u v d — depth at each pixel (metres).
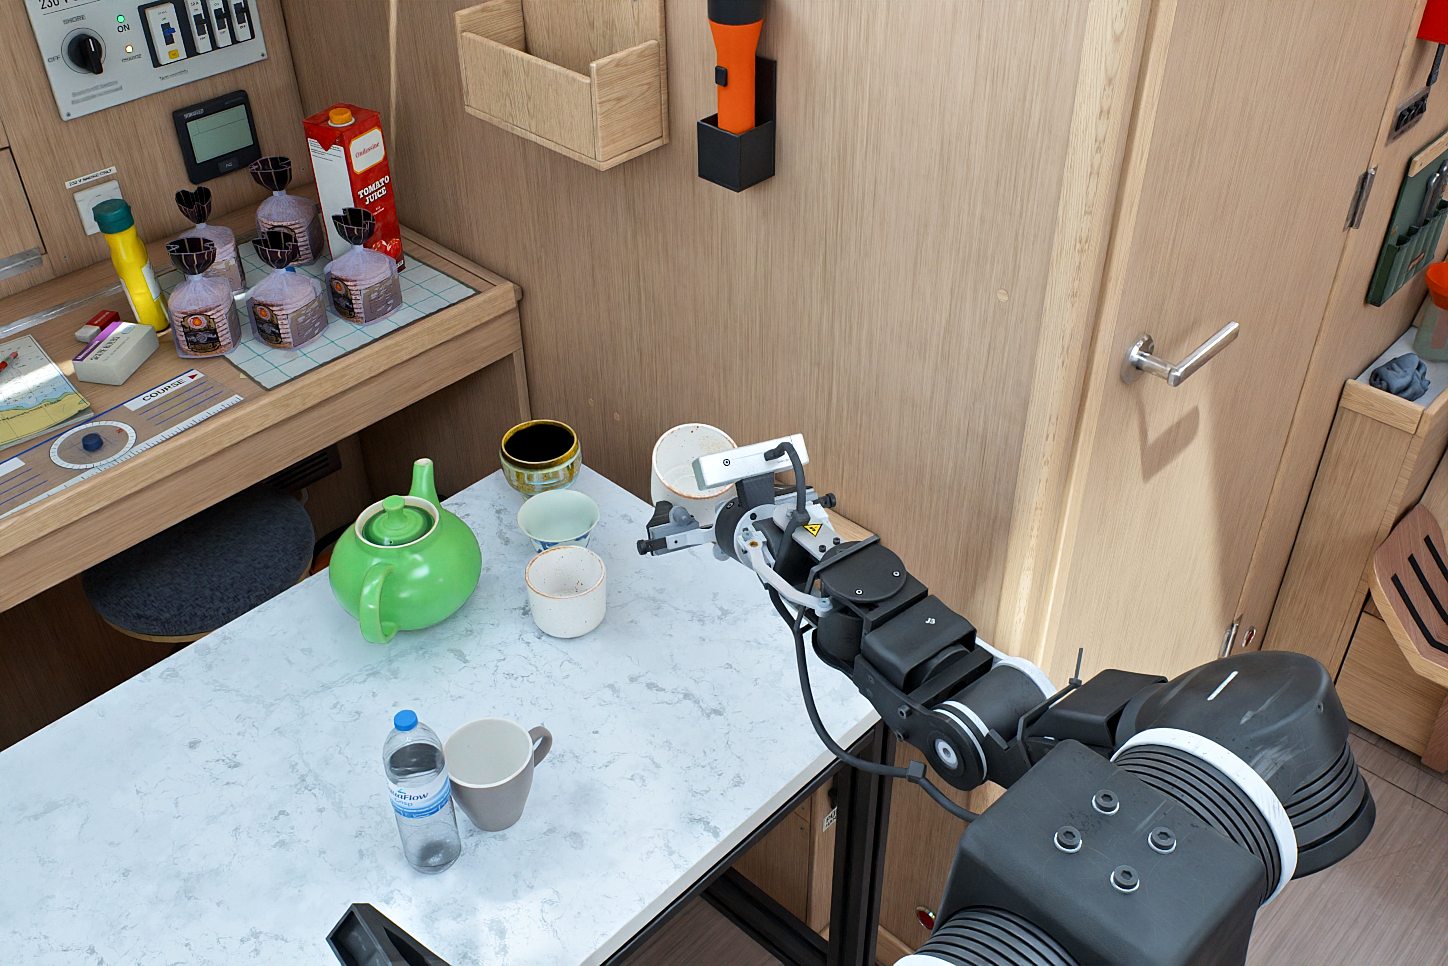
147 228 1.921
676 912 1.227
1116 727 0.802
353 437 2.366
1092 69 1.091
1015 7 1.120
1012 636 1.462
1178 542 1.739
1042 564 1.418
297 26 1.928
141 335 1.678
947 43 1.182
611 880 1.178
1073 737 0.823
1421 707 2.199
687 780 1.264
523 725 1.319
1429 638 2.044
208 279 1.780
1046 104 1.142
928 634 0.957
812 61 1.298
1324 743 0.699
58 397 1.616
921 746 0.945
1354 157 1.611
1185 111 1.210
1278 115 1.377
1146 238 1.264
